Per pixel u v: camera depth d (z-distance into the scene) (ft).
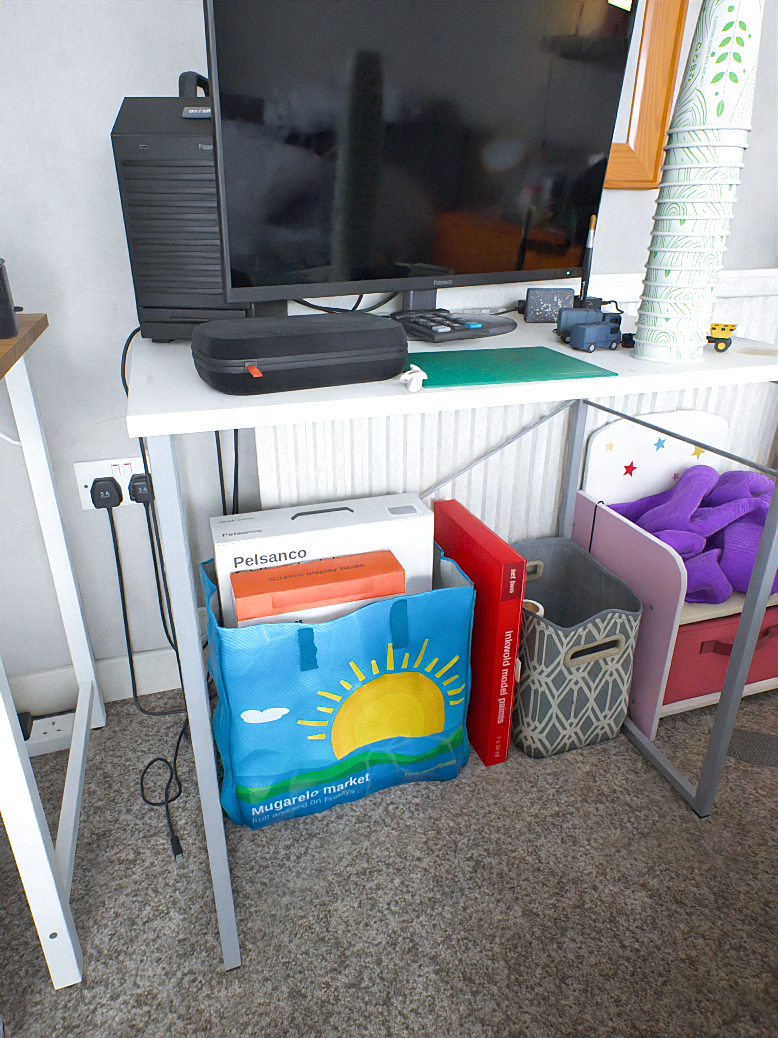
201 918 2.969
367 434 3.809
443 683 3.435
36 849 2.391
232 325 2.014
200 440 3.844
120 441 3.703
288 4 2.218
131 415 1.767
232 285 2.475
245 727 3.148
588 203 3.469
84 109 3.085
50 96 3.029
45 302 3.330
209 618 3.368
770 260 4.629
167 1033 2.563
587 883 3.130
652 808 3.526
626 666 3.740
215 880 2.534
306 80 2.348
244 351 1.878
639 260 4.303
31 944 2.871
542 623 3.445
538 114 3.036
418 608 3.208
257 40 2.202
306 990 2.699
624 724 3.991
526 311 3.327
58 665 4.107
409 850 3.282
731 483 4.204
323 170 2.515
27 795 2.293
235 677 3.011
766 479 4.241
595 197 3.483
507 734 3.731
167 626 4.241
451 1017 2.613
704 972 2.778
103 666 4.153
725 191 2.205
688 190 2.214
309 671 3.120
